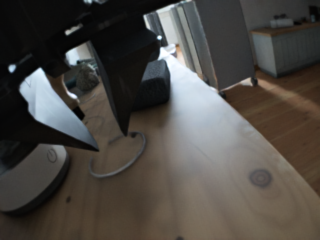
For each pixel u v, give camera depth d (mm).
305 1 1800
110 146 194
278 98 1500
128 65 92
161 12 4124
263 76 1926
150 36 94
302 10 1851
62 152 178
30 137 94
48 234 115
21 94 80
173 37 4429
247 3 1789
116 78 95
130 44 93
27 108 82
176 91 257
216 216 97
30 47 67
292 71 1782
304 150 967
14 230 123
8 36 60
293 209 81
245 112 1502
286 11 1850
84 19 104
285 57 1685
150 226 104
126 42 96
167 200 118
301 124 1148
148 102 234
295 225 73
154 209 115
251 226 84
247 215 90
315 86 1439
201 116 187
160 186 130
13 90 77
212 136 157
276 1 1793
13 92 77
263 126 1287
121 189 138
